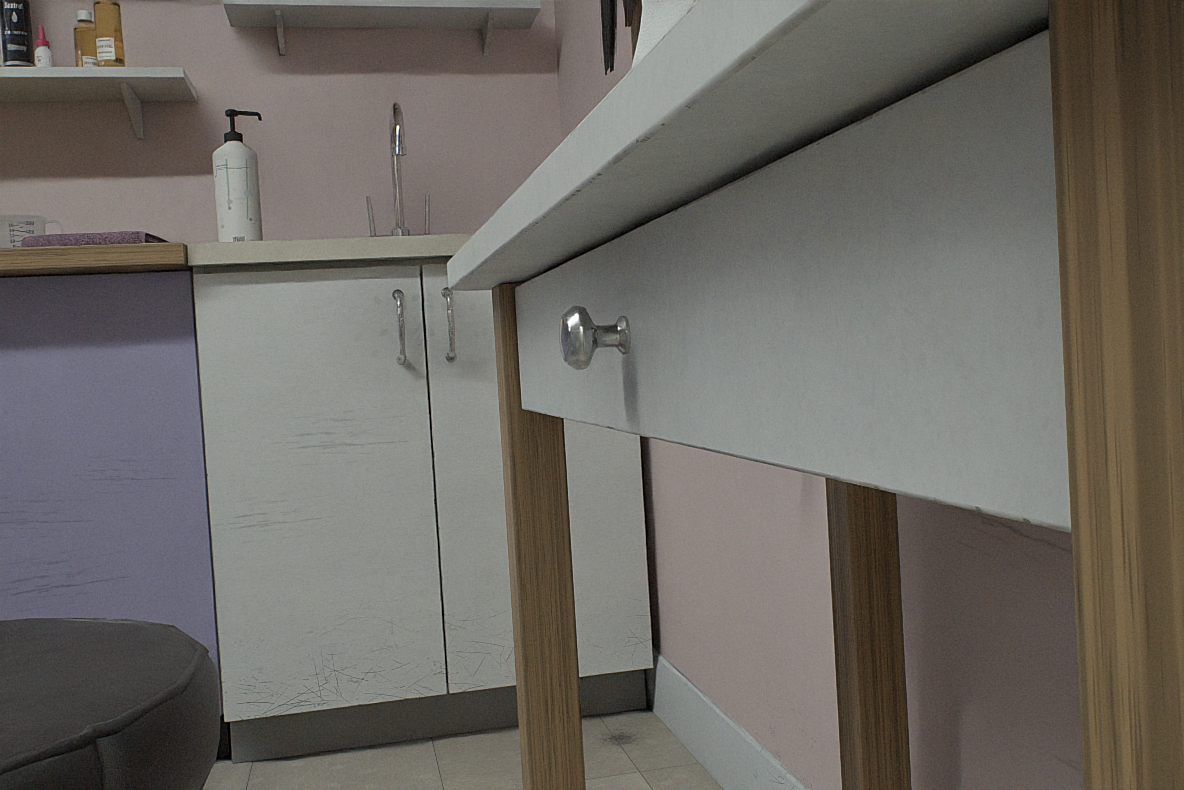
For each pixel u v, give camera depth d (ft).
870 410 0.973
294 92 7.858
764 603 4.769
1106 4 0.592
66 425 5.800
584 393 2.141
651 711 6.558
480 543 6.166
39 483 5.777
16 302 5.735
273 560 5.920
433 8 7.608
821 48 0.772
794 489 4.361
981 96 0.777
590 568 6.310
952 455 0.845
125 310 5.853
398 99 8.020
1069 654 2.732
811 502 4.207
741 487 4.955
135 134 7.629
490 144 8.176
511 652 6.217
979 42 0.782
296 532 5.943
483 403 6.154
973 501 0.821
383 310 6.022
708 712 5.535
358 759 6.052
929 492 0.882
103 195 7.591
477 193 8.161
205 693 1.848
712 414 1.396
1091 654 0.639
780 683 4.648
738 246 1.266
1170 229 0.557
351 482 6.002
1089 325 0.622
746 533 4.931
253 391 5.880
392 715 6.288
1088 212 0.617
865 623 3.180
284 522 5.928
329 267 6.021
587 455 6.293
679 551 5.978
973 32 0.755
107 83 7.123
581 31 7.435
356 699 6.032
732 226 1.281
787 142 1.126
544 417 2.959
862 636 3.179
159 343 5.894
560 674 2.983
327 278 5.953
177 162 7.693
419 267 6.062
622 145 1.139
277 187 7.845
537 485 2.958
